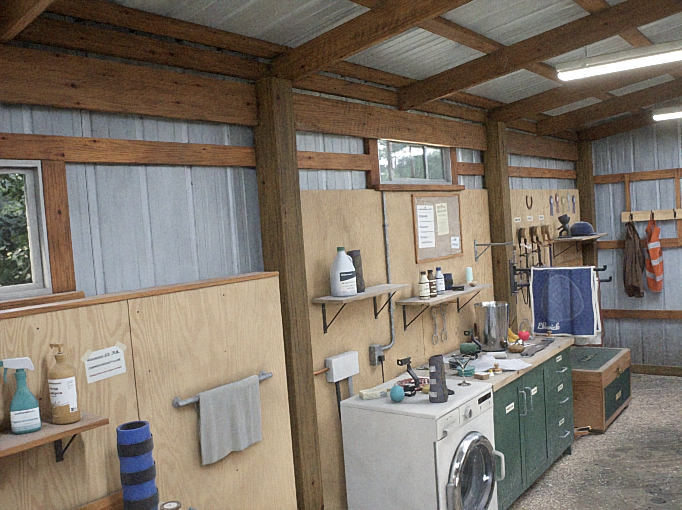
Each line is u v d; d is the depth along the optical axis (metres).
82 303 2.099
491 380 3.524
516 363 3.815
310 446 2.992
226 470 2.580
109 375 2.174
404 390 3.223
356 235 3.527
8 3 1.928
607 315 6.713
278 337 2.843
